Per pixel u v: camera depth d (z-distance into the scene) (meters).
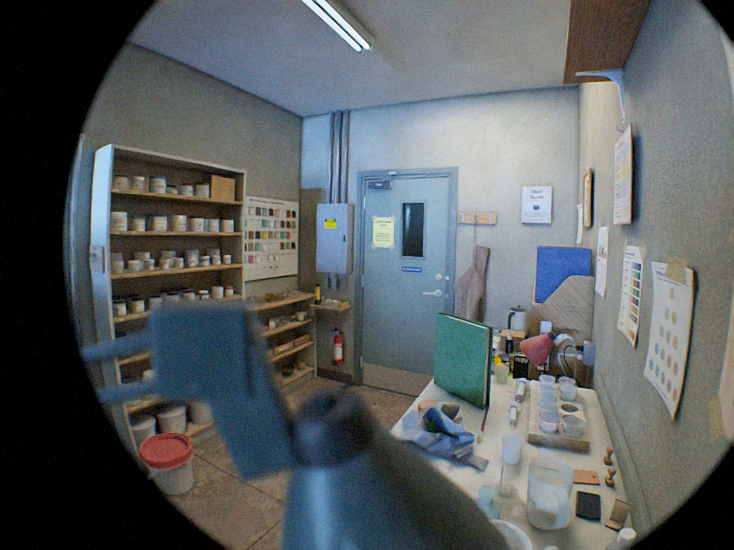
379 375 2.983
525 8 1.514
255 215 2.702
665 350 0.608
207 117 2.236
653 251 0.725
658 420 0.595
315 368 3.157
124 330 1.727
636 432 0.720
